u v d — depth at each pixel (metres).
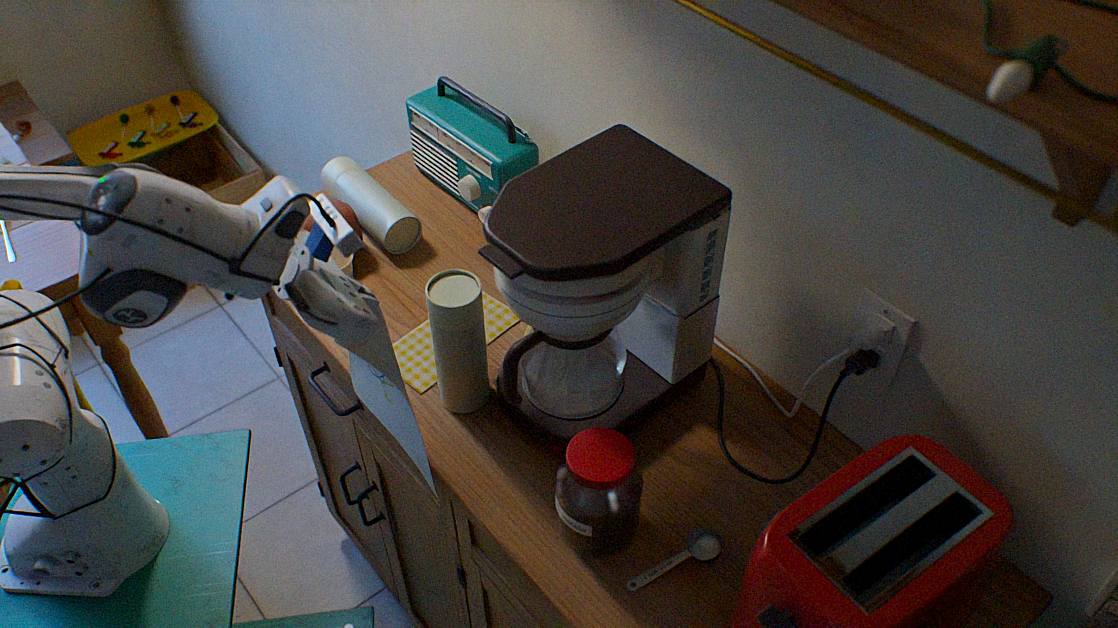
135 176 0.903
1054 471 1.020
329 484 2.012
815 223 1.129
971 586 0.942
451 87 1.528
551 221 1.064
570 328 1.082
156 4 2.862
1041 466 1.031
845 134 1.030
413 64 1.757
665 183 1.107
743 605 0.993
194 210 0.926
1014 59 0.620
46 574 1.277
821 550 1.018
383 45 1.819
